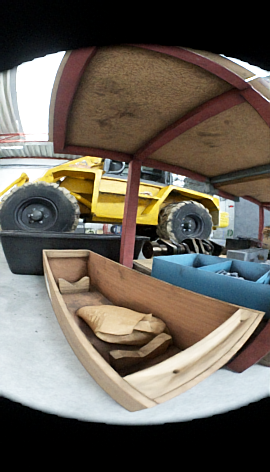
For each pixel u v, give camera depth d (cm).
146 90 19.8
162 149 60.3
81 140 51.7
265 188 72.5
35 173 543.8
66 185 184.2
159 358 20.2
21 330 23.6
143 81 15.3
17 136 318.7
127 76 13.0
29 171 529.7
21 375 7.2
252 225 595.8
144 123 39.2
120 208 196.7
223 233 745.5
